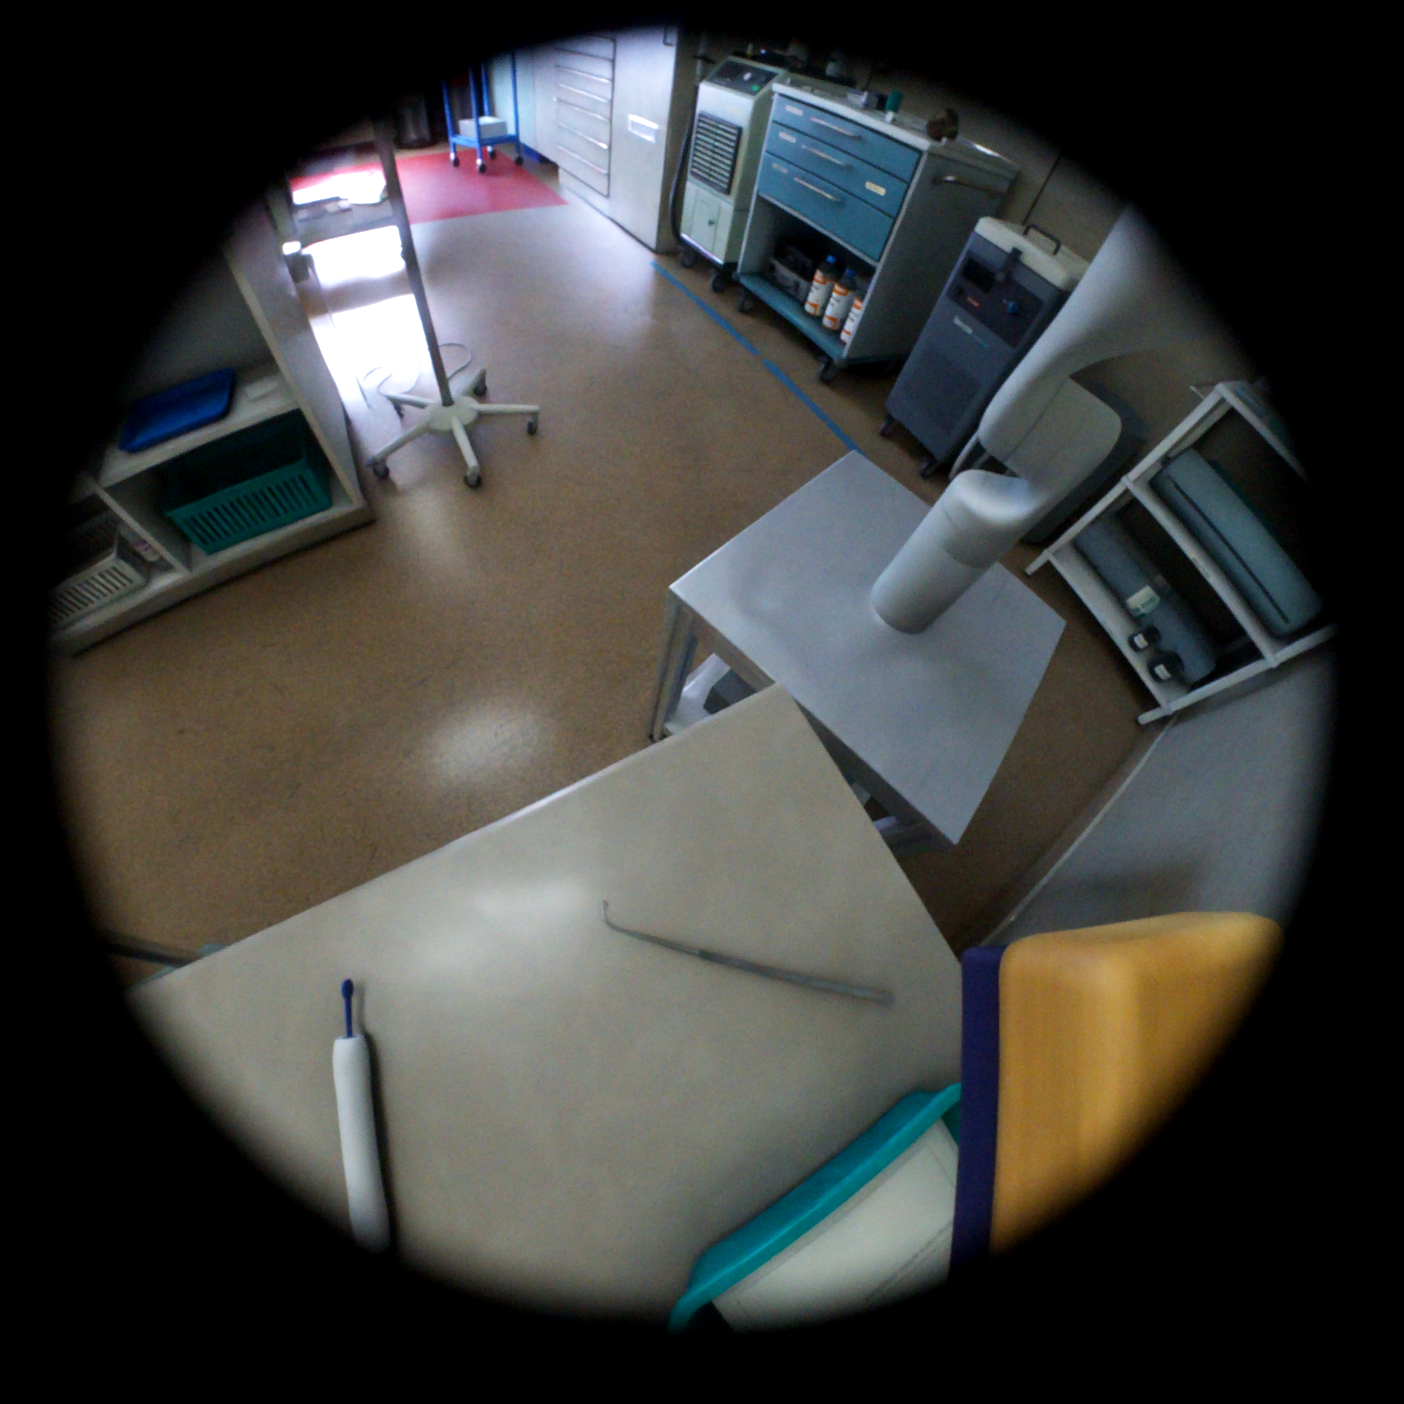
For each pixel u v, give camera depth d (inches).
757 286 71.45
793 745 11.89
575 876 9.86
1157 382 44.87
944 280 57.53
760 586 23.18
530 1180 7.18
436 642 42.49
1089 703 51.47
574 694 42.43
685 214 74.92
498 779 38.28
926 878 39.85
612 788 10.79
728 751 11.57
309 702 38.15
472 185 98.00
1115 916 26.55
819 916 10.21
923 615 21.82
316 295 66.62
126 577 34.46
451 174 102.03
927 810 19.52
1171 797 34.56
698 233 74.84
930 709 21.69
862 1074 8.83
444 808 36.58
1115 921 26.08
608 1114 7.95
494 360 61.94
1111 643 56.71
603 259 81.47
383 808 35.70
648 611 47.21
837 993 9.53
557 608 45.87
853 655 22.29
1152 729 51.27
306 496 38.99
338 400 47.86
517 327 66.52
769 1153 7.96
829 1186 6.96
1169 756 41.79
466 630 43.46
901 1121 7.69
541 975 8.92
